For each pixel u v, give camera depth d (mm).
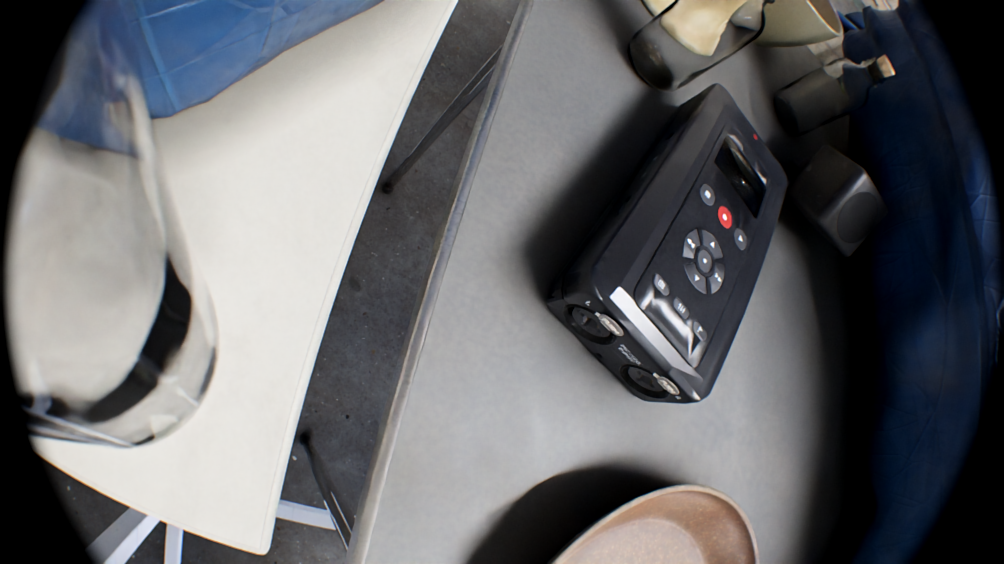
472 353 155
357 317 841
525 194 176
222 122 157
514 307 165
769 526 209
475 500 145
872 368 262
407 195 930
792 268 255
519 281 168
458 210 164
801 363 243
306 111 174
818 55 1493
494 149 174
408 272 901
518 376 161
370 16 195
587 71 206
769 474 214
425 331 150
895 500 189
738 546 171
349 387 810
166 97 112
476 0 1111
